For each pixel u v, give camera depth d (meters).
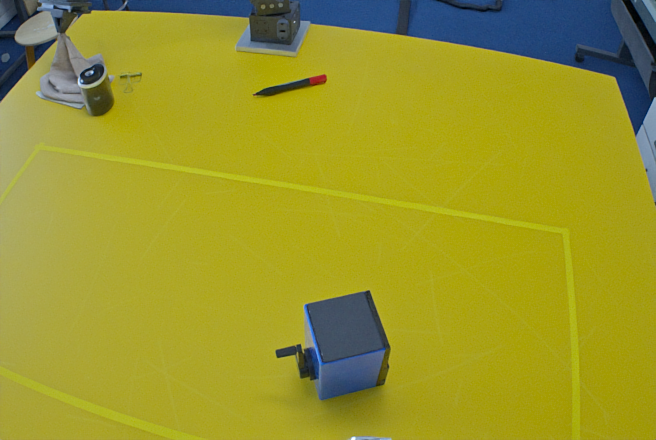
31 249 0.785
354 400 0.645
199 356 0.680
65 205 0.848
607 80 1.131
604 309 0.729
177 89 1.059
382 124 0.991
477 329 0.712
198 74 1.093
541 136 0.983
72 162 0.917
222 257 0.787
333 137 0.965
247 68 1.107
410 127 0.988
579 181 0.905
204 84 1.069
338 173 0.905
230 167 0.911
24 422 0.596
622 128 1.014
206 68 1.108
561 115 1.030
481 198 0.873
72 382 0.643
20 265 0.764
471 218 0.844
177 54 1.146
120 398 0.634
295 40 1.157
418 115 1.012
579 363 0.673
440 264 0.784
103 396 0.634
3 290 0.731
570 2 3.254
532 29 2.941
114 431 0.603
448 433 0.615
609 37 2.969
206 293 0.745
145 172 0.901
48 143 0.952
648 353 0.676
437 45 1.184
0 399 0.613
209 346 0.691
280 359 0.681
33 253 0.780
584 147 0.967
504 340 0.700
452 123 0.999
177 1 3.076
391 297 0.746
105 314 0.715
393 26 2.875
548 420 0.621
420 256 0.794
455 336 0.706
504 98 1.058
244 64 1.117
